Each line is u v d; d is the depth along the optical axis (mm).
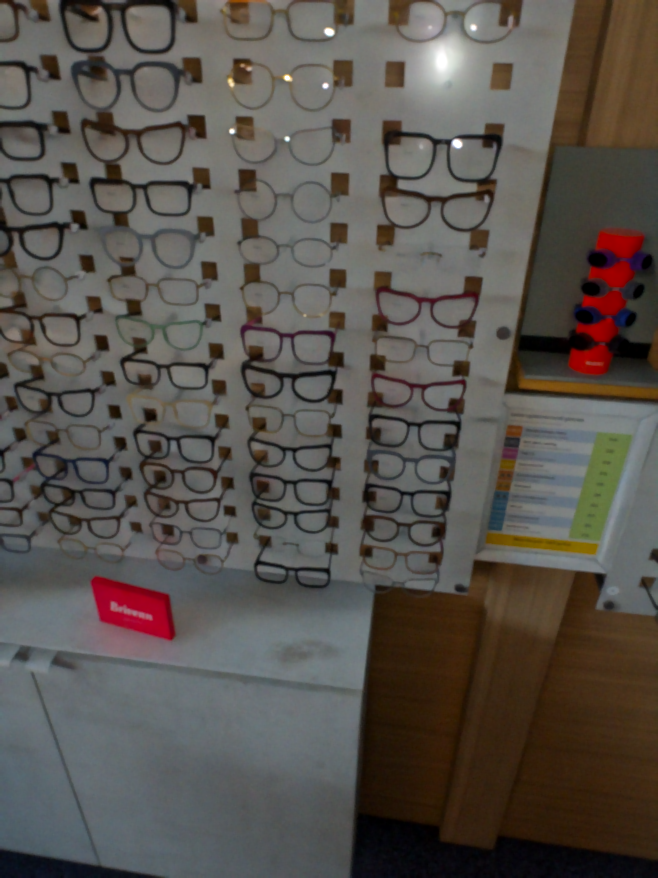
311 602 1167
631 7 717
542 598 1192
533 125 723
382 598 1306
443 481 920
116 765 1231
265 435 996
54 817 1379
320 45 712
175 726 1134
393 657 1394
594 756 1471
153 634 1087
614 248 781
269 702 1058
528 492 1026
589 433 956
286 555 1122
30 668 1063
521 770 1538
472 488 991
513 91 708
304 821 1238
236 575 1226
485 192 713
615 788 1522
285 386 945
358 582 1215
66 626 1106
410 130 743
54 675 1106
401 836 1691
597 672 1328
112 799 1302
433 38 643
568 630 1278
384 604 1314
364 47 707
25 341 897
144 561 1256
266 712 1073
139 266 880
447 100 722
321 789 1171
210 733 1129
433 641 1350
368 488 948
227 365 941
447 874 1613
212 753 1161
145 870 1448
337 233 935
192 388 899
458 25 684
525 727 1392
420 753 1561
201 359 942
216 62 736
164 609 1042
